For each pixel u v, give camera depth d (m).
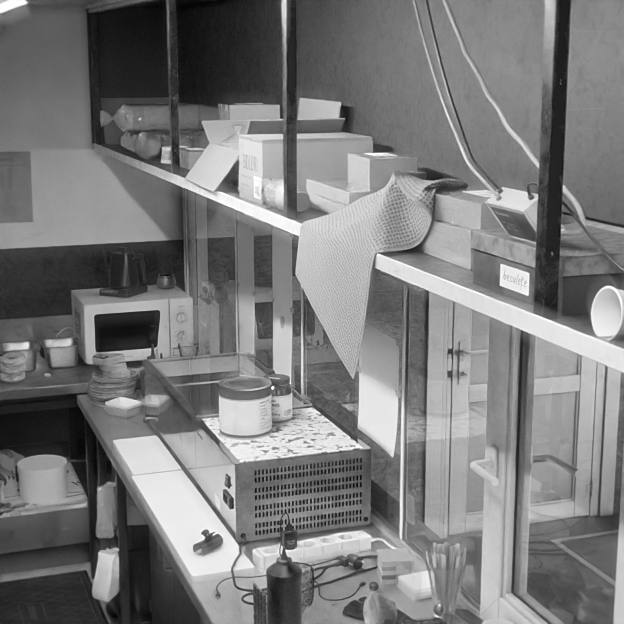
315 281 2.569
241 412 3.407
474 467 2.588
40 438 5.400
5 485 5.079
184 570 3.121
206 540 3.175
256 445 3.377
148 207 5.354
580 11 2.247
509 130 1.907
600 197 2.230
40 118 5.120
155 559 4.013
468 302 1.908
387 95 3.131
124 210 5.320
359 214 2.536
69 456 5.449
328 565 3.093
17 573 4.932
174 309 5.058
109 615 4.559
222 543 3.214
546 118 1.653
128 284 5.102
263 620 2.721
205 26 4.800
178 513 3.453
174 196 5.383
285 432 3.493
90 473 4.783
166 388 3.938
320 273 2.535
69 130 5.170
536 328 1.711
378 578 3.071
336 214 2.603
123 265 5.092
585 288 1.738
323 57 3.558
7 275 5.206
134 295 5.110
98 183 5.258
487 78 2.610
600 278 1.743
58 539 4.903
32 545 4.871
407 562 3.030
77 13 5.083
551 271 1.692
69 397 4.857
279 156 3.033
